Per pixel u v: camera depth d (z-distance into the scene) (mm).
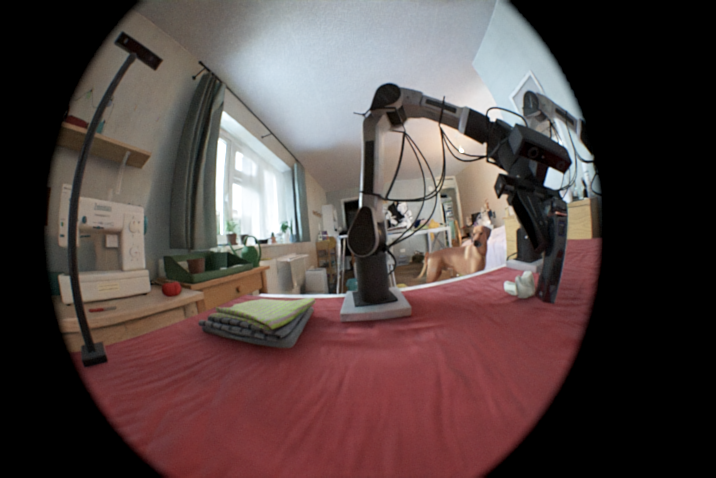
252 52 879
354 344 207
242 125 1459
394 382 120
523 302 126
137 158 429
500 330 114
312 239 3473
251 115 1612
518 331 88
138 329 204
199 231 816
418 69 1096
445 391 83
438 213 4429
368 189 318
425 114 262
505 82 482
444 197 4863
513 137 92
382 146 327
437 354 138
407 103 258
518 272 225
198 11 310
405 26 662
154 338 162
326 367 164
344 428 78
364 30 776
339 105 1728
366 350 188
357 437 67
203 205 887
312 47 947
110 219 224
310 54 1018
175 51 484
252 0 418
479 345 115
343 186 4948
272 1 472
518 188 108
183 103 733
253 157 2004
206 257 865
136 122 417
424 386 101
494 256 1546
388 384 120
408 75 1203
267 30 712
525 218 105
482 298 214
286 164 2535
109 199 240
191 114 727
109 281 189
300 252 2749
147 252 557
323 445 63
